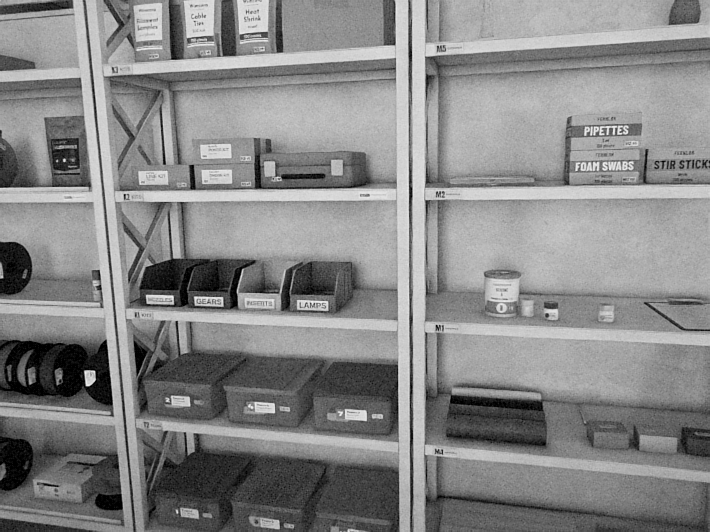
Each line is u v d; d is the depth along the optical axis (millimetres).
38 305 2064
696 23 1534
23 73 1917
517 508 2141
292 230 2248
